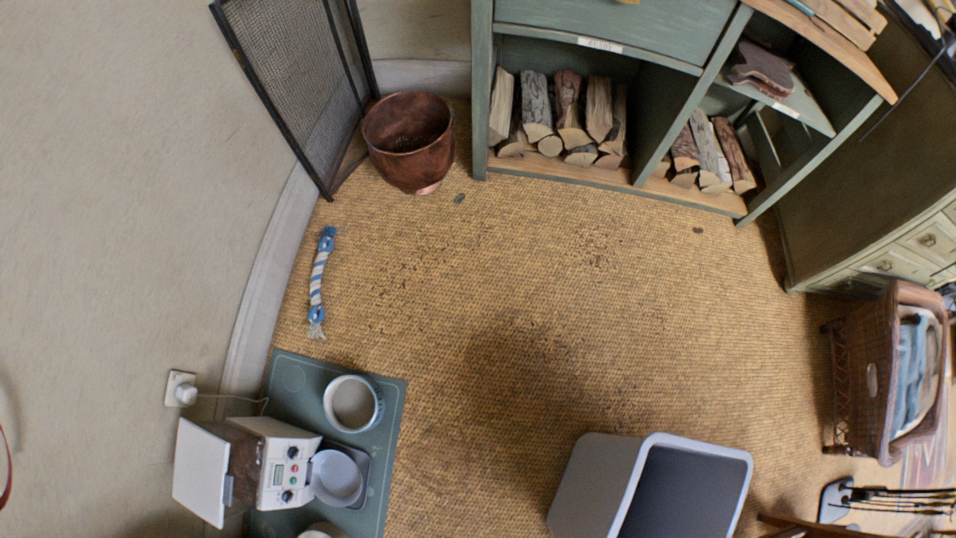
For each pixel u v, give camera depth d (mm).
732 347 882
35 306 192
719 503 406
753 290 959
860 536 238
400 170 892
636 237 1037
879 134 465
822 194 747
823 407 760
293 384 840
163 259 490
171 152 470
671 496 547
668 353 885
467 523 706
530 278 980
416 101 963
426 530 695
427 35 1038
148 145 407
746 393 818
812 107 567
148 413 424
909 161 363
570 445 792
